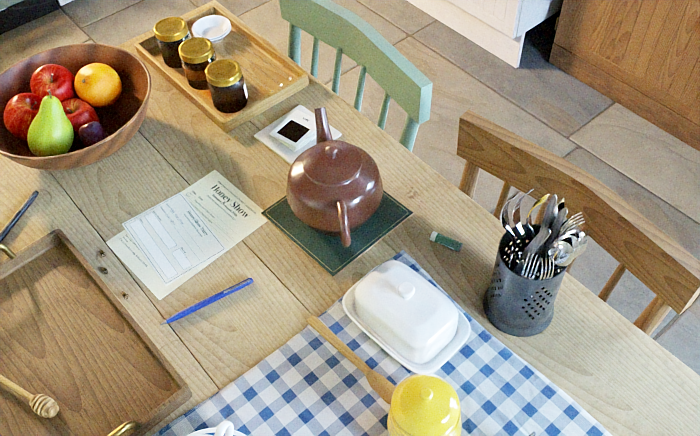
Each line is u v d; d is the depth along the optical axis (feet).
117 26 8.735
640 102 7.289
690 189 6.735
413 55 8.186
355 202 3.103
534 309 2.838
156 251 3.343
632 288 6.034
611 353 2.931
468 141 3.364
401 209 3.451
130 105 3.870
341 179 3.072
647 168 6.927
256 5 8.944
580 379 2.860
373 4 8.875
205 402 2.838
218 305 3.142
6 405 2.842
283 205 3.489
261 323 3.076
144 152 3.784
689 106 6.810
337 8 3.873
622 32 6.957
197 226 3.434
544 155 3.104
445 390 2.524
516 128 7.347
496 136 3.199
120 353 2.979
